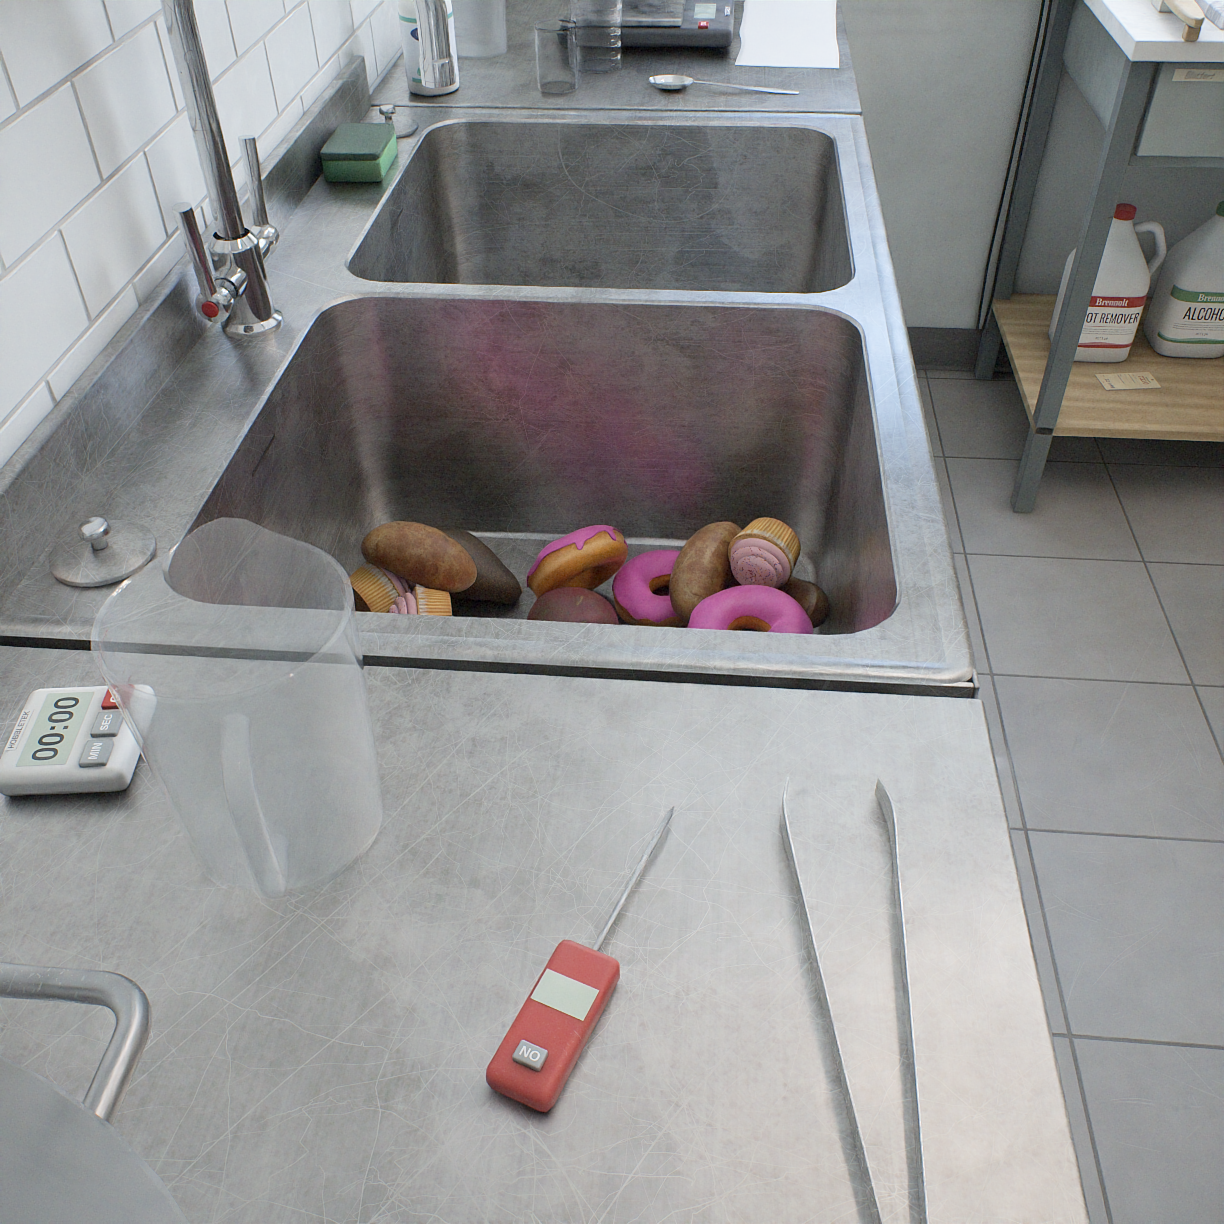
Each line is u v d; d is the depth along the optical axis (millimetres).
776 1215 456
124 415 881
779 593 979
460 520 1216
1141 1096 1420
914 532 784
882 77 2337
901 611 724
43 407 798
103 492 835
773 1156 474
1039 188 2452
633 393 1105
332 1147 479
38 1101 224
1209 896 1633
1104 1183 1344
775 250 1480
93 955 549
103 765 614
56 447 792
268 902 570
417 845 594
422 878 579
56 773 612
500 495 1192
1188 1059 1454
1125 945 1577
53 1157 215
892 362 956
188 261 982
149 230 933
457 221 1483
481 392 1120
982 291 2570
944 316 2660
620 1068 503
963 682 679
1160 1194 1333
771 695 670
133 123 899
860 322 1009
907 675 680
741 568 1021
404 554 1056
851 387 1029
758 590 982
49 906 570
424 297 1064
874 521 851
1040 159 2364
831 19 1707
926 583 744
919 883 572
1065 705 1915
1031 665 1987
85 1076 504
